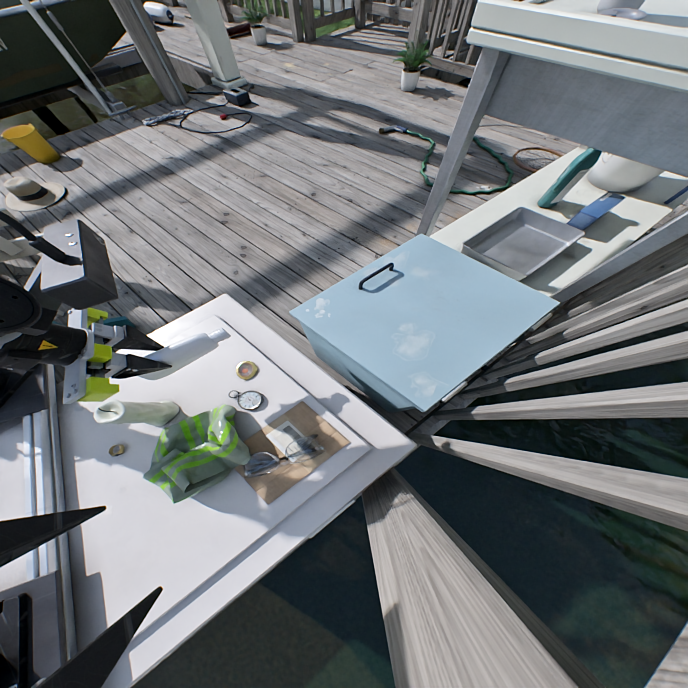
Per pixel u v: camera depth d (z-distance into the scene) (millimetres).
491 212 1041
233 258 1406
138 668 335
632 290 607
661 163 443
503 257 936
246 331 548
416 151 1770
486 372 912
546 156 1689
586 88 433
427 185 1609
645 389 260
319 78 2307
